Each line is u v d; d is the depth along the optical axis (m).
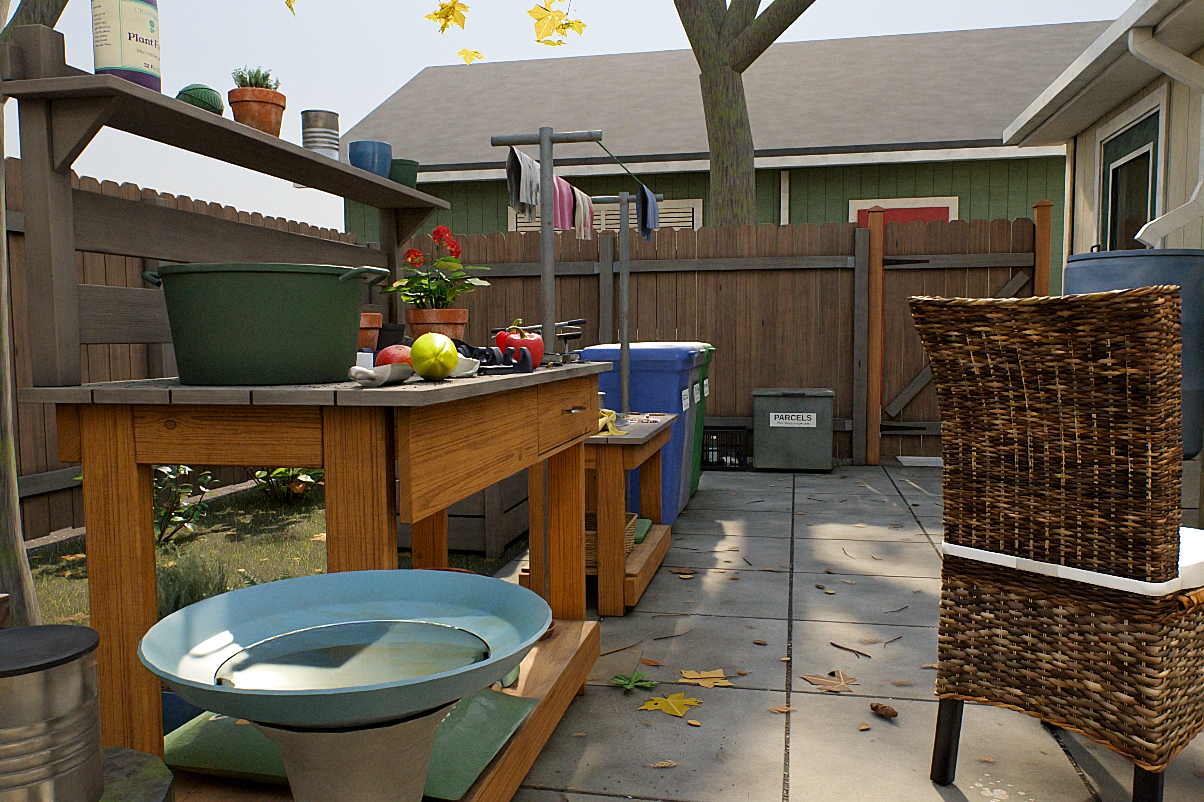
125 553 1.329
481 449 1.505
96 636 1.044
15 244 4.090
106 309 1.445
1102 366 1.581
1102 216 5.541
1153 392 1.531
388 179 2.294
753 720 2.264
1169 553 1.596
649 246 6.905
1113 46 4.259
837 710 2.321
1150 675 1.597
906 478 6.035
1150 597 1.588
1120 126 5.175
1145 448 1.563
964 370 1.796
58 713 0.978
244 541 4.289
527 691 1.928
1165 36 4.041
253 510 5.060
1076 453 1.663
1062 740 2.127
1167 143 4.549
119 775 1.095
